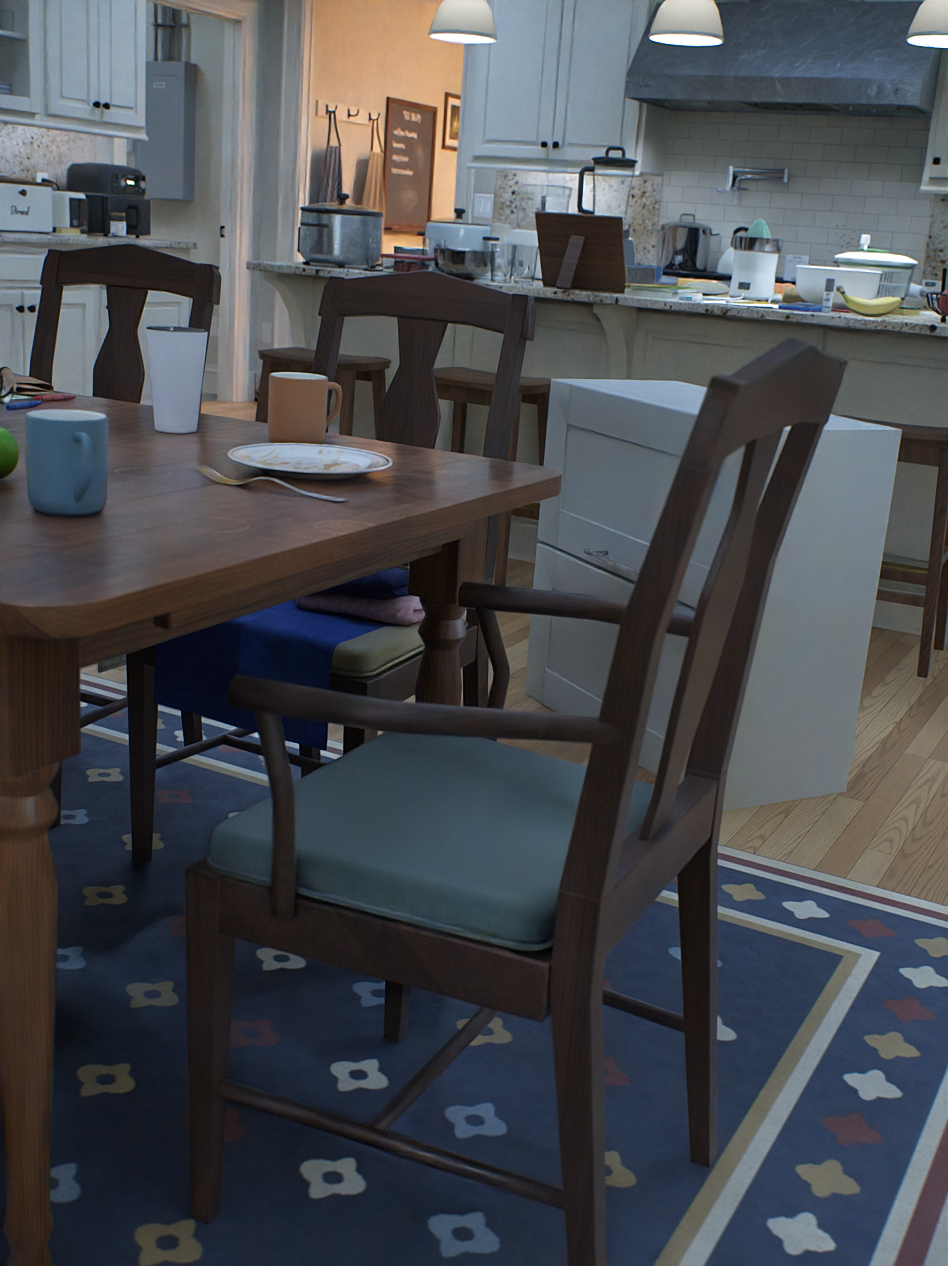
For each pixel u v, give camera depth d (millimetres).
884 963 2238
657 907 2370
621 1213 1619
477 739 1745
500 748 1720
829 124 6573
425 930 1354
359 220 4708
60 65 6204
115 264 2743
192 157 8294
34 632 1131
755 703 2768
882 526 2793
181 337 1975
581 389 3113
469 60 7353
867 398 4173
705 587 1310
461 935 1342
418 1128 1745
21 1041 1354
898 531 4212
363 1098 1796
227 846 1427
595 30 6670
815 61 6039
